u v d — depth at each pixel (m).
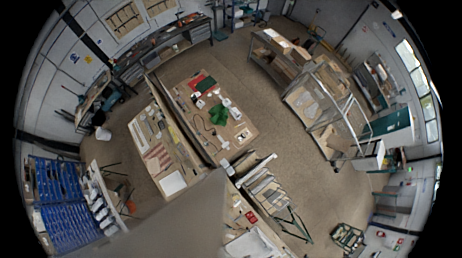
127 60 1.659
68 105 1.224
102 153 2.164
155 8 1.331
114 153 2.176
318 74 2.635
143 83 2.518
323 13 2.080
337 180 2.097
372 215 1.755
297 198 2.050
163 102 1.152
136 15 1.197
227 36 2.770
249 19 2.715
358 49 1.982
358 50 2.009
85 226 0.982
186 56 2.661
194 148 1.164
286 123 2.336
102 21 0.738
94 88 1.547
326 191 2.057
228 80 2.506
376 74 1.774
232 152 1.375
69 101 1.205
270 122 2.335
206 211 0.146
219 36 2.769
